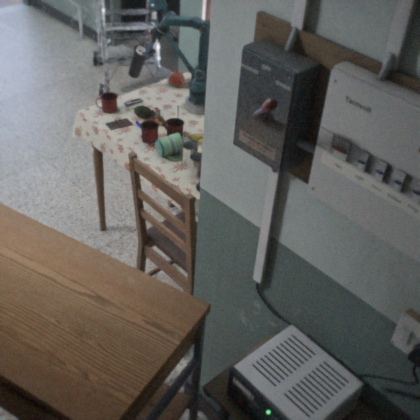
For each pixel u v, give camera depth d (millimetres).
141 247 2698
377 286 1470
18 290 1692
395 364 1537
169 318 1652
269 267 1767
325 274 1595
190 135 2768
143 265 2776
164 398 1735
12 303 1653
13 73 4807
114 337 1588
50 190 3644
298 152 1420
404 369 1519
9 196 3572
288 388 1547
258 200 1676
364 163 1237
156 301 1698
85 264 1792
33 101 4474
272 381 1560
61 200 3575
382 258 1419
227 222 1831
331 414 1501
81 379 1479
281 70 1274
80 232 3364
